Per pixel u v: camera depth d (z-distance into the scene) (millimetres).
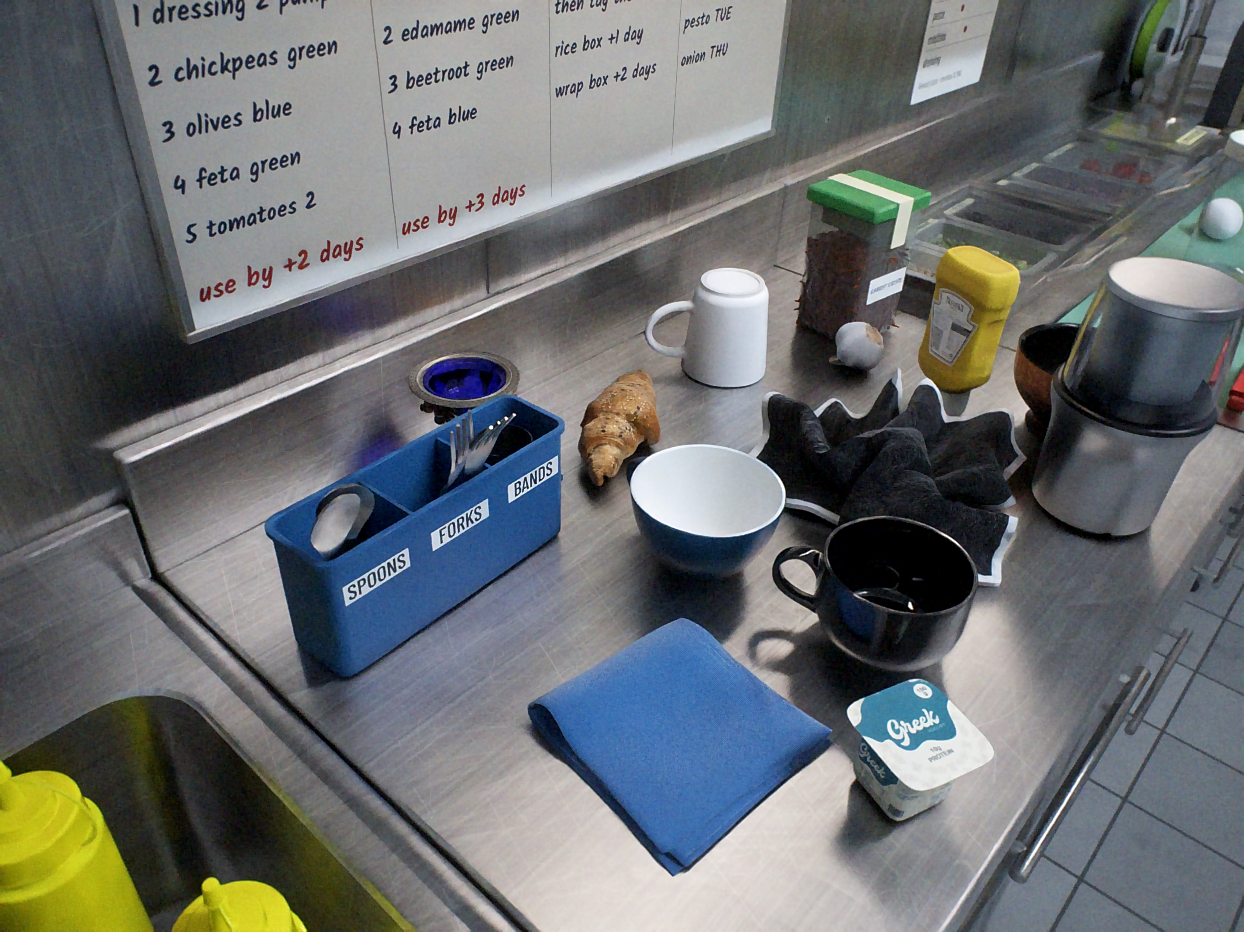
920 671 637
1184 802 1636
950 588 649
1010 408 912
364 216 705
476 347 838
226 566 702
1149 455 700
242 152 615
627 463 821
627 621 667
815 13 1044
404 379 791
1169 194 1318
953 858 526
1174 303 650
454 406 726
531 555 721
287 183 648
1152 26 1796
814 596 640
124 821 646
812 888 510
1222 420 905
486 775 561
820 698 616
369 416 779
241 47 587
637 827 535
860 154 1213
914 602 672
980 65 1404
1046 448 768
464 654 638
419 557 619
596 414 812
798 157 1140
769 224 1118
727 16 919
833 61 1110
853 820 544
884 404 836
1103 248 1107
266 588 684
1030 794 561
